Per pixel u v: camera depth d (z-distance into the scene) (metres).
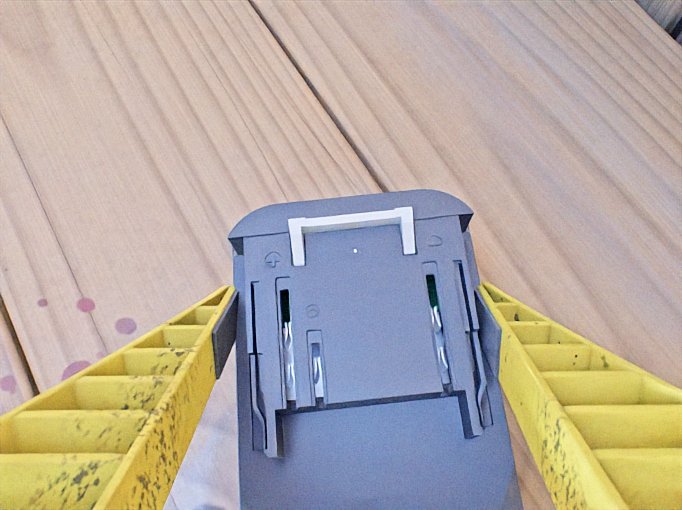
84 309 0.218
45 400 0.109
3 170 0.241
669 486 0.091
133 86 0.255
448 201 0.160
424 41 0.260
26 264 0.226
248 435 0.152
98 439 0.104
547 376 0.114
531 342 0.140
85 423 0.103
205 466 0.197
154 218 0.231
